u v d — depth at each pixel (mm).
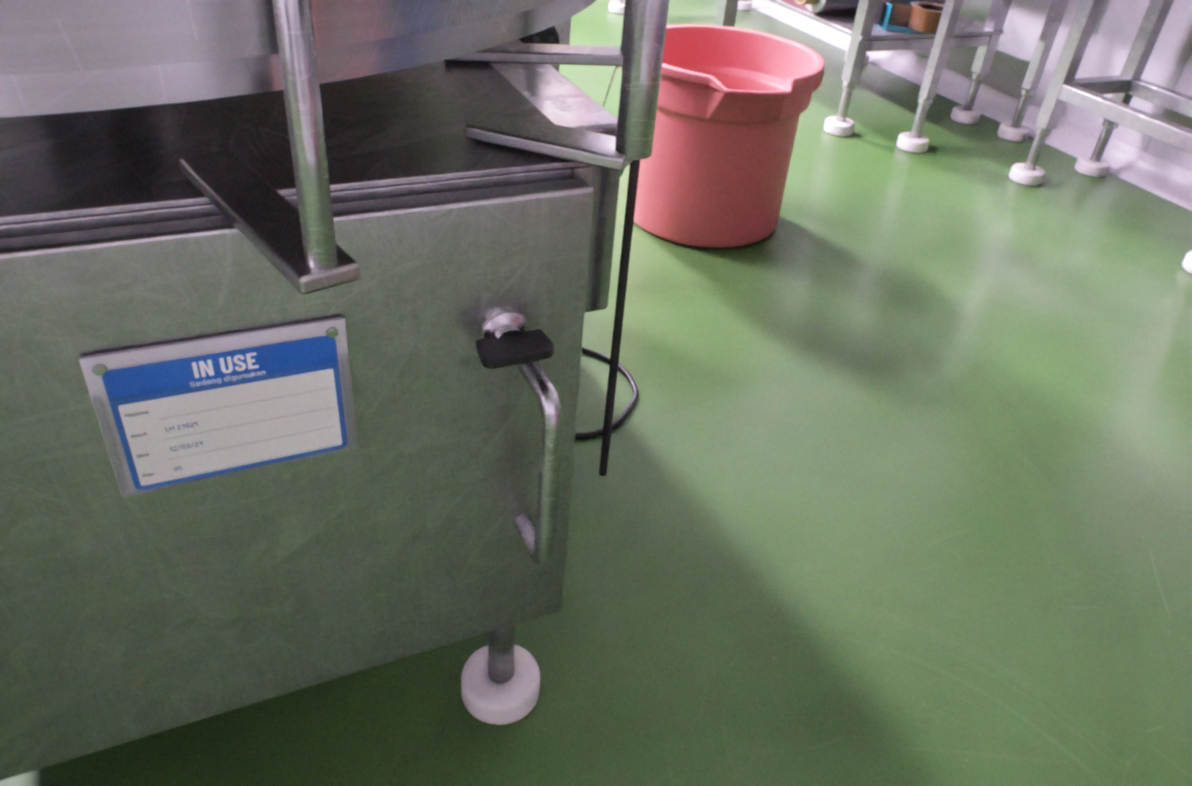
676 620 854
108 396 410
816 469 1057
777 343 1283
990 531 993
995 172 1933
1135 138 1975
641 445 1067
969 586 922
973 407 1190
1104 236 1695
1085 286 1513
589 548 922
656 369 1203
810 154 1934
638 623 847
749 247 1533
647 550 926
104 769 688
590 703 772
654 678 798
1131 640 880
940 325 1364
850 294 1423
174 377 419
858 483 1042
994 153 2035
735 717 772
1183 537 1011
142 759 697
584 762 726
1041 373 1274
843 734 767
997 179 1899
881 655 840
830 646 844
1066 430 1164
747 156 1417
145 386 415
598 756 731
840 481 1042
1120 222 1758
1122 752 775
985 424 1160
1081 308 1447
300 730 728
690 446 1073
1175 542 1003
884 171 1885
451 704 760
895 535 975
